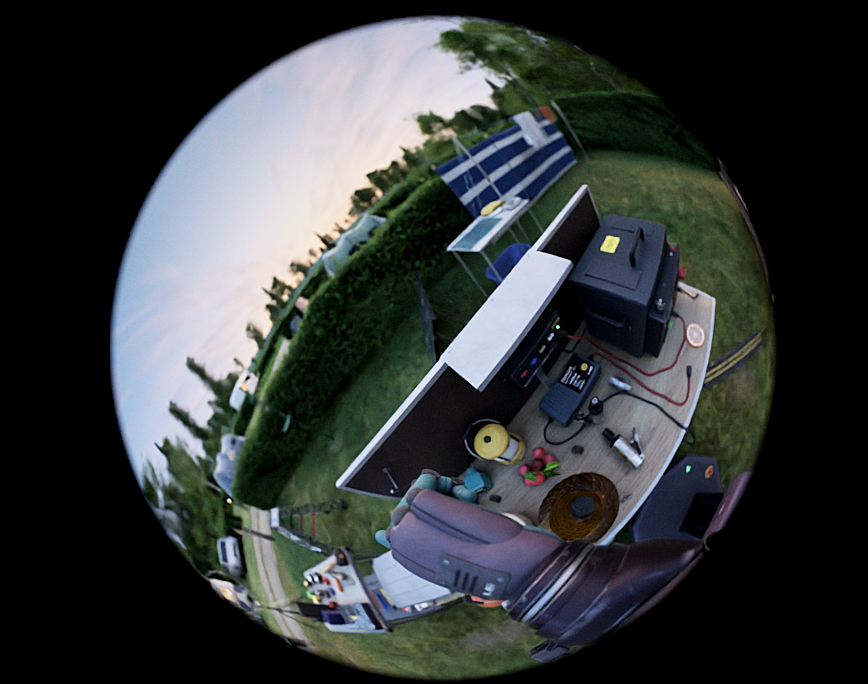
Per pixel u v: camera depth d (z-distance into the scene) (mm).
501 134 1970
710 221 600
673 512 310
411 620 401
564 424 488
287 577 1481
